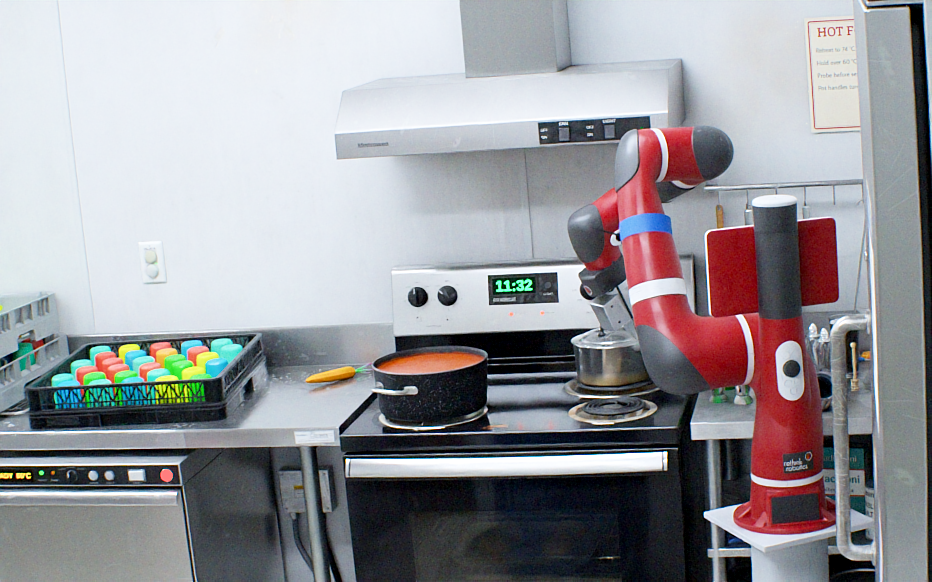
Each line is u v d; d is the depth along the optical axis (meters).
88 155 4.497
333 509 4.513
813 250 3.109
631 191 3.200
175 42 4.381
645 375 3.990
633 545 3.725
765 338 3.089
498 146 3.805
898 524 1.807
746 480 4.206
